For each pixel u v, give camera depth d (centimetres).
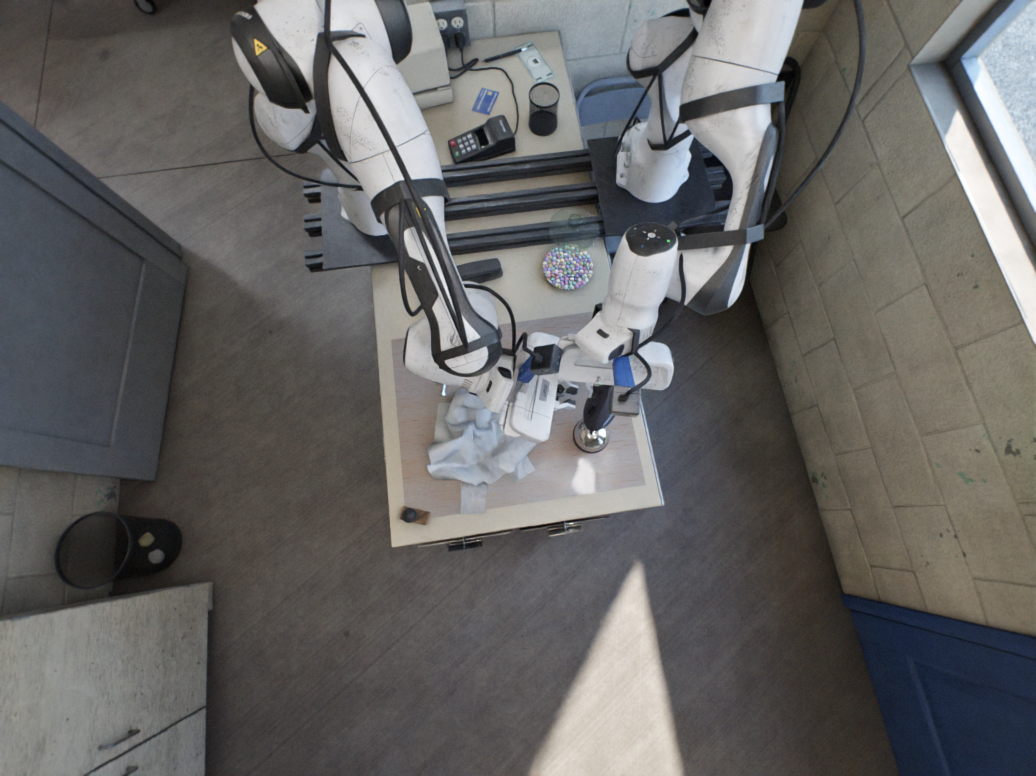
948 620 138.2
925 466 140.0
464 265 114.0
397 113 54.3
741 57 54.3
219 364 210.6
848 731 174.1
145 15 263.2
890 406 149.7
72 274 165.4
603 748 172.7
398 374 112.9
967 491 128.0
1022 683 120.8
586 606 185.0
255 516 193.7
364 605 185.1
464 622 183.5
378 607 184.9
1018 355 110.4
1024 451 112.1
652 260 62.7
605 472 106.9
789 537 191.7
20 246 148.4
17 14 263.3
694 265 68.4
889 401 149.8
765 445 201.3
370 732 174.0
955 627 136.2
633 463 107.5
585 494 105.8
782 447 201.1
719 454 200.3
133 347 188.5
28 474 160.7
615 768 171.1
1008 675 124.2
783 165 184.5
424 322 74.3
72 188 165.3
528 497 105.5
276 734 173.8
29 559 157.0
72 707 122.4
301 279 221.4
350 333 214.4
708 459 199.8
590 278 119.5
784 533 192.1
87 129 243.3
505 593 186.2
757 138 58.4
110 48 257.1
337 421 203.9
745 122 57.8
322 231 117.7
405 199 55.7
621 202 119.8
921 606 149.0
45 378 154.4
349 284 220.7
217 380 208.7
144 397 192.9
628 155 115.3
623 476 106.7
